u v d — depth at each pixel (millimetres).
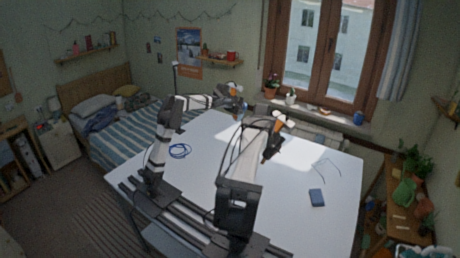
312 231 790
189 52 2296
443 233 677
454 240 559
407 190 969
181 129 1453
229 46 1997
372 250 974
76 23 2116
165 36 2395
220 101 1016
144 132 1961
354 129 1491
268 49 1783
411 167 1269
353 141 1677
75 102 2420
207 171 1118
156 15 2335
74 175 2080
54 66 2047
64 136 2094
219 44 2047
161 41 2465
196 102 907
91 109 2281
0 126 1541
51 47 1933
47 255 1168
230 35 1940
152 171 823
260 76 1948
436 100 1059
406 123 1359
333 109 1693
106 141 1790
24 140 1661
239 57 1990
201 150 1277
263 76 1917
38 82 1911
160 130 823
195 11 2027
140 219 1713
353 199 932
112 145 1730
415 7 827
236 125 1551
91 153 1848
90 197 1846
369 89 1453
